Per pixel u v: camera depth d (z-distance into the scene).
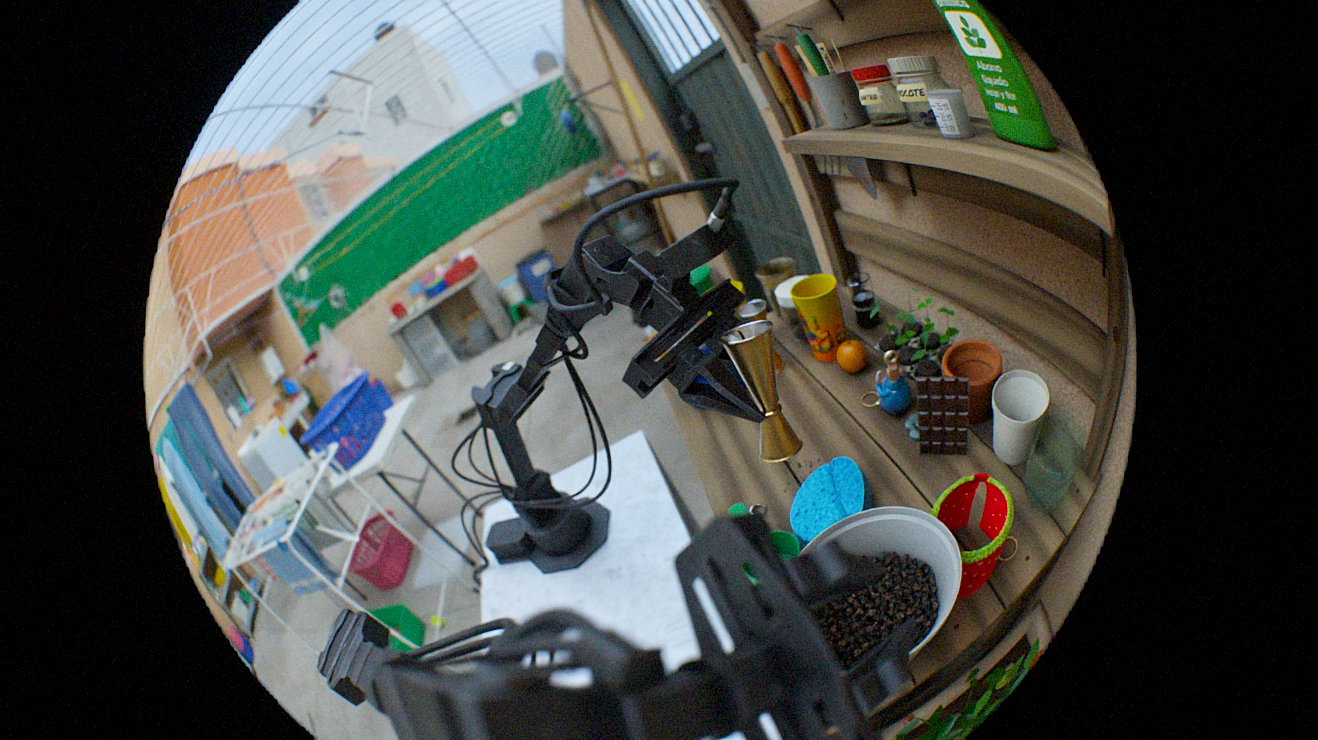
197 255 2.581
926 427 0.445
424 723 0.082
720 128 1.538
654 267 0.408
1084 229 0.192
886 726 0.610
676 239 3.407
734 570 0.165
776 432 0.396
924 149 0.259
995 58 0.136
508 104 4.153
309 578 1.087
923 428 0.447
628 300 0.409
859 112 0.401
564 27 2.530
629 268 0.409
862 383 0.632
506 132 4.291
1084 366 0.262
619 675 0.092
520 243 4.820
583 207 4.722
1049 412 0.382
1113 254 0.131
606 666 0.095
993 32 0.109
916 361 0.565
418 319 4.551
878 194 0.650
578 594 0.772
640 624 0.661
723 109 1.391
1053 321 0.314
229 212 3.350
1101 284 0.200
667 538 0.810
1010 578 0.257
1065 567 0.300
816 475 0.507
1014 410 0.396
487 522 1.088
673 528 0.825
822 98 0.416
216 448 1.549
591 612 0.722
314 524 1.172
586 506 0.974
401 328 4.609
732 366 0.435
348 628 0.247
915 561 0.323
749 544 0.164
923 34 0.291
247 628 1.693
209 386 3.042
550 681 0.100
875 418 0.562
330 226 4.262
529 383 0.593
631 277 0.395
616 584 0.760
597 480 1.053
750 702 0.112
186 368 2.568
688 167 1.936
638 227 3.413
